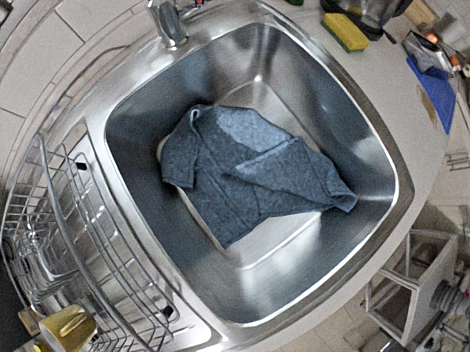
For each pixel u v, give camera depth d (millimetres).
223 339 191
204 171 347
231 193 357
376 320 750
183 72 254
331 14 197
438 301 339
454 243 420
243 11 230
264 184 334
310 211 370
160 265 200
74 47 154
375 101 218
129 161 259
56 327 93
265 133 348
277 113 391
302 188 348
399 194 205
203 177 353
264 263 349
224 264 344
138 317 199
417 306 401
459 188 417
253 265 365
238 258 368
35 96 150
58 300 189
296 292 210
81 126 218
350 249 209
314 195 360
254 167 338
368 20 184
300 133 387
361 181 300
